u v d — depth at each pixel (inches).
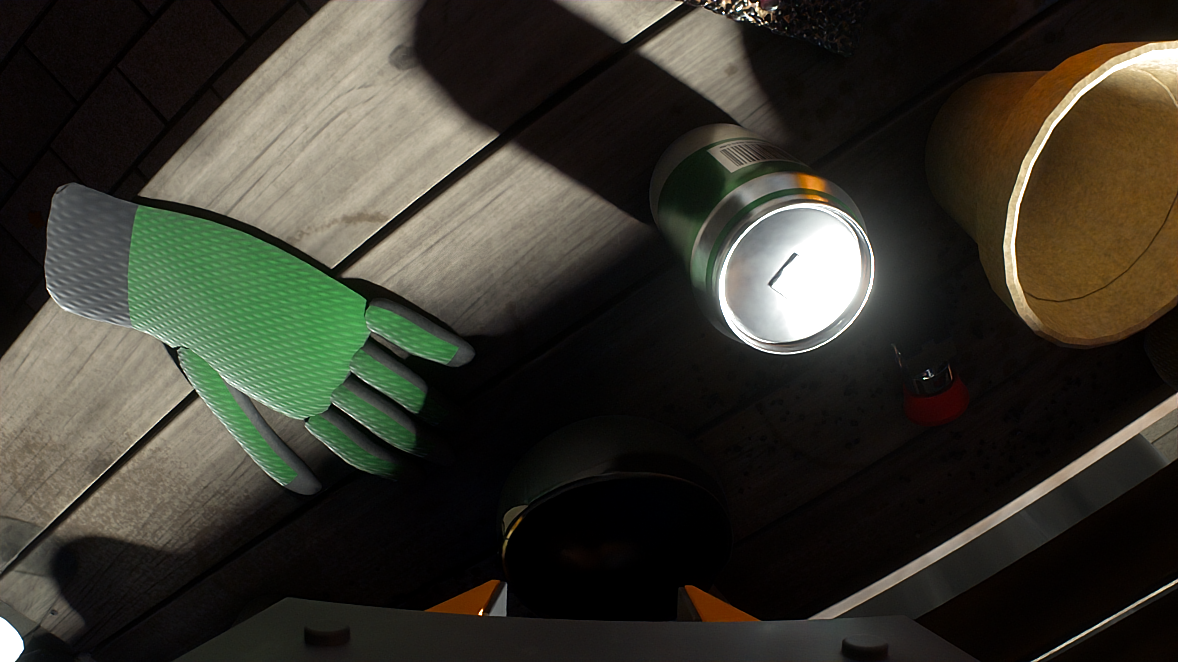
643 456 12.09
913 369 13.31
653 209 11.59
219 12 40.63
